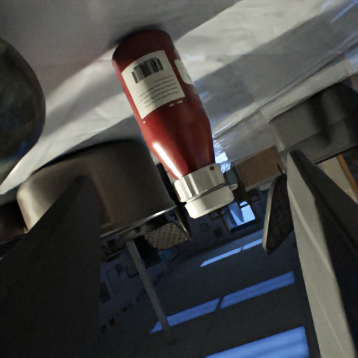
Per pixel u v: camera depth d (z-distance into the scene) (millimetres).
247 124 575
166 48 163
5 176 141
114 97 230
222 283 6003
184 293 6534
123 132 314
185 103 159
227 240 10633
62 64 166
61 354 65
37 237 64
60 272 67
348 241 51
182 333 4425
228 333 3774
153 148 166
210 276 6974
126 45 162
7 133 104
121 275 7255
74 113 227
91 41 158
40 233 65
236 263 7086
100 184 297
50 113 211
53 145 267
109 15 146
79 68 176
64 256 69
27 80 109
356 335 52
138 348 4617
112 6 141
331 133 559
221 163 1060
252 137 778
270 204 638
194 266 8997
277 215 706
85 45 159
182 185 162
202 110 165
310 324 3134
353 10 270
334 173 2666
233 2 180
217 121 447
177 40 193
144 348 4511
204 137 161
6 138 105
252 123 587
